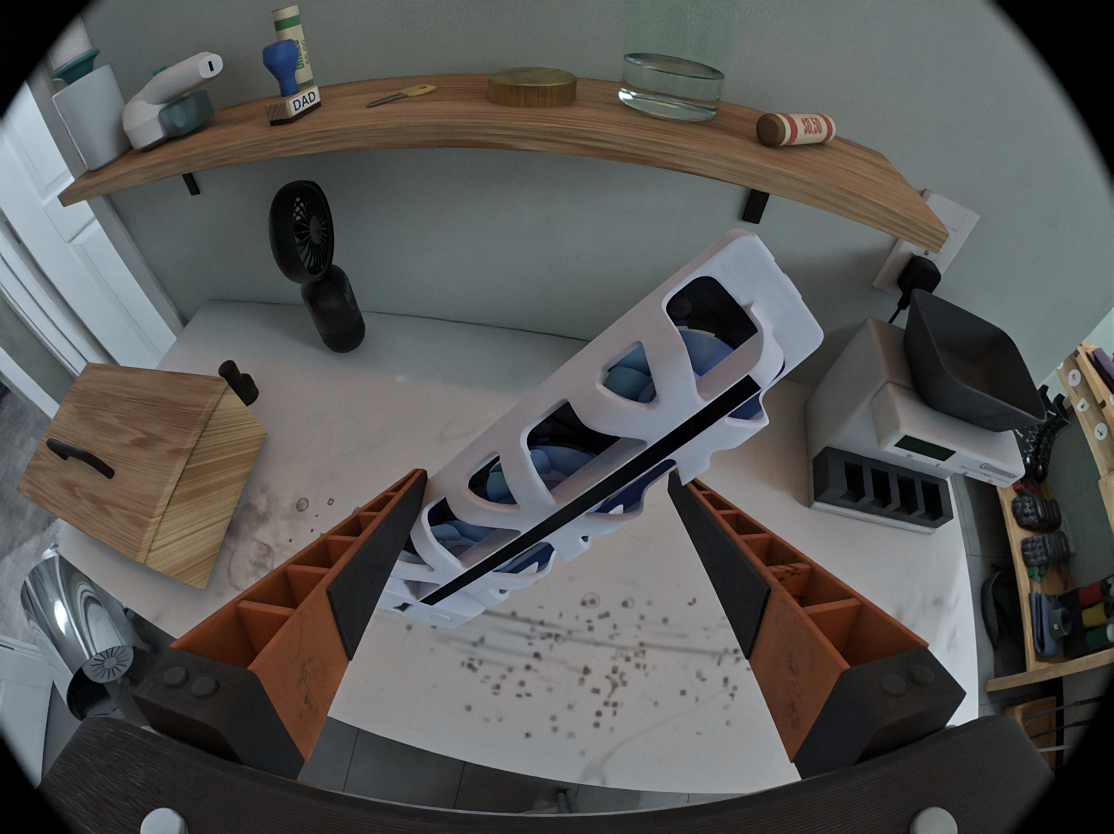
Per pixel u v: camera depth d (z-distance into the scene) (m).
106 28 0.190
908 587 0.344
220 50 0.245
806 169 0.192
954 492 1.370
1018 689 0.886
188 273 0.516
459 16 0.234
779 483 0.411
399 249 0.442
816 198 0.196
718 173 0.203
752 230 0.344
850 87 0.213
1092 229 0.182
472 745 0.284
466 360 0.488
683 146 0.195
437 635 0.332
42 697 0.758
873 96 0.211
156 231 0.447
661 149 0.200
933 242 0.187
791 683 0.065
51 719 0.756
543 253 0.418
